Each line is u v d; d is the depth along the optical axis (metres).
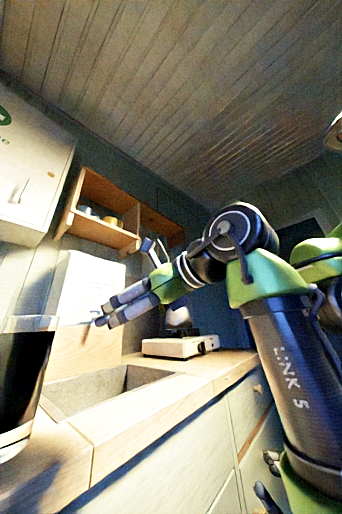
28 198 0.575
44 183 0.635
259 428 0.506
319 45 0.971
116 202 1.014
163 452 0.262
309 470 0.101
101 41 0.813
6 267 0.603
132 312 0.212
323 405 0.108
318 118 1.435
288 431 0.119
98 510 0.186
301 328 0.131
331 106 1.345
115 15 0.751
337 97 1.283
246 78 1.062
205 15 0.793
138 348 0.880
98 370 0.527
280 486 0.480
